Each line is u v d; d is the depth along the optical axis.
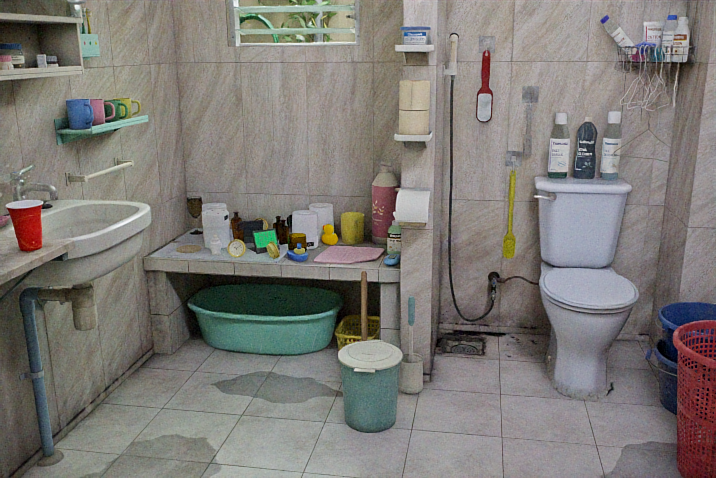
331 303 3.266
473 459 2.286
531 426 2.480
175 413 2.587
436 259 2.942
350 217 3.072
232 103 3.212
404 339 2.786
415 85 2.390
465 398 2.679
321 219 3.148
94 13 2.521
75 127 2.317
